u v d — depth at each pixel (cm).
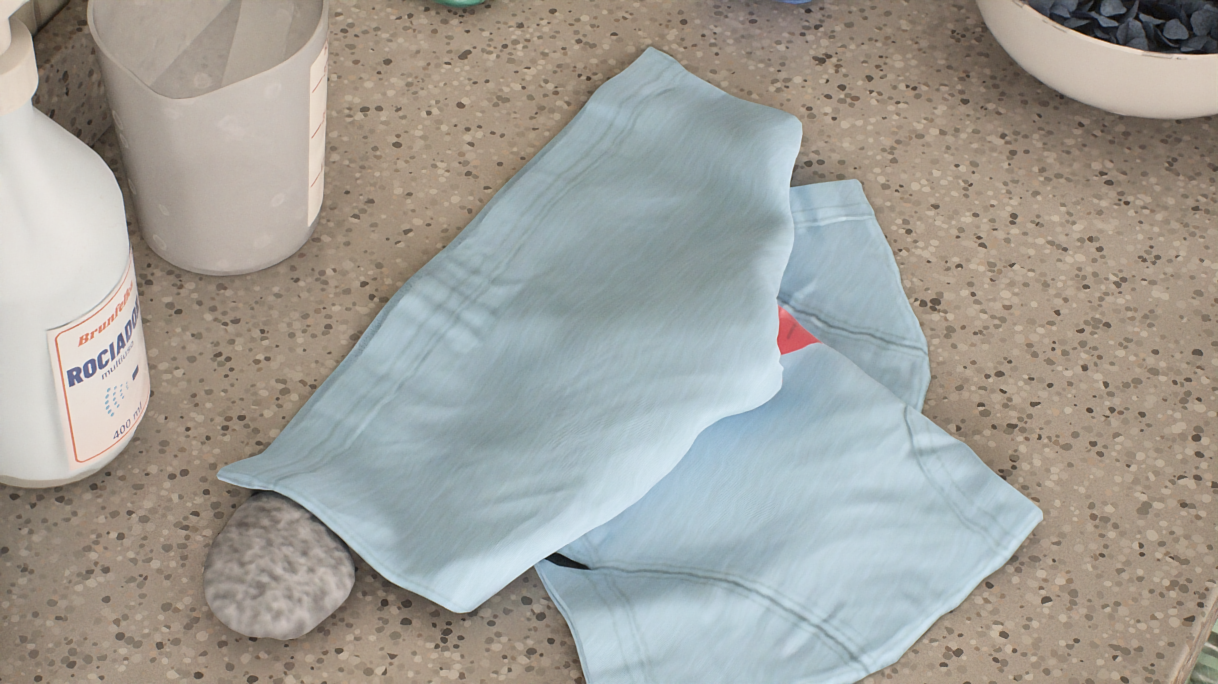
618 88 123.7
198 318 116.0
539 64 126.0
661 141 121.5
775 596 106.3
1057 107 124.8
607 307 113.1
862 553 107.4
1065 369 115.0
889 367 114.1
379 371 113.7
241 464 108.7
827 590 106.6
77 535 108.7
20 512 109.4
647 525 108.7
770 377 109.2
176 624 106.1
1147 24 125.7
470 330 114.9
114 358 106.7
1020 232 119.9
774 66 126.2
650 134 121.9
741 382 109.0
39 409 106.5
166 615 106.4
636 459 108.1
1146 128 124.0
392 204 120.3
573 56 126.4
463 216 119.9
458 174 121.5
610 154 121.6
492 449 109.8
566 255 116.9
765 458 109.3
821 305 116.4
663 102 123.0
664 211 118.4
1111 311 117.1
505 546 106.2
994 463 111.8
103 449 109.1
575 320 113.1
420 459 110.7
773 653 105.1
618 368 110.1
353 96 124.5
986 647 106.1
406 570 106.1
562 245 117.3
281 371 114.2
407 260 118.2
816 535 107.5
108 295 104.6
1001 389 114.3
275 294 116.9
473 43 126.8
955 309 117.0
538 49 126.6
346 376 113.5
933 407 113.6
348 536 106.5
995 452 112.1
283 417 112.7
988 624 106.8
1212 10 126.8
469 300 115.8
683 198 118.9
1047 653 106.0
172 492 110.1
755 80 125.6
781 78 125.7
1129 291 117.8
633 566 107.5
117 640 105.6
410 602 107.0
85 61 119.0
